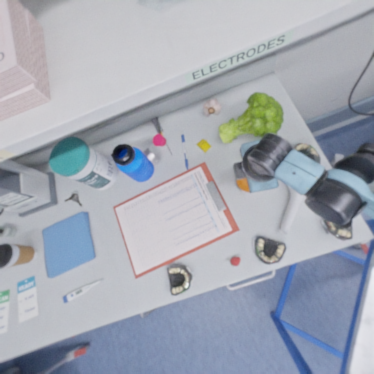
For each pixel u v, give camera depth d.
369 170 0.265
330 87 0.960
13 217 0.758
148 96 0.272
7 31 0.255
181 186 0.668
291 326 1.147
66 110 0.273
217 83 0.700
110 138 0.777
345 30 0.689
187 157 0.697
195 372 1.281
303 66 0.780
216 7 0.276
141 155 0.619
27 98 0.269
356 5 0.246
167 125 0.747
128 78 0.269
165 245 0.626
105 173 0.660
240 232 0.601
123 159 0.574
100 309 0.613
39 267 0.685
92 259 0.651
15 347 0.628
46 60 0.307
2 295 0.679
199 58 0.257
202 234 0.615
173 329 1.366
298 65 0.767
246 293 1.347
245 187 0.583
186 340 1.336
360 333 0.499
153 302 0.591
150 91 0.266
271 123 0.555
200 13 0.278
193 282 0.587
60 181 0.764
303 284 1.304
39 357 1.473
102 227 0.683
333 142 1.513
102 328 1.448
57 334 0.616
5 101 0.265
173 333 1.360
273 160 0.307
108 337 1.425
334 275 1.288
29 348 0.620
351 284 1.261
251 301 1.330
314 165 0.292
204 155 0.688
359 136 1.491
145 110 0.712
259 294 1.332
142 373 1.331
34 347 0.618
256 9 0.262
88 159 0.579
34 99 0.273
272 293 1.321
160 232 0.639
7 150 0.283
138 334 1.396
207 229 0.616
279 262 0.562
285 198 0.604
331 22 0.256
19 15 0.287
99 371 1.379
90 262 0.658
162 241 0.631
